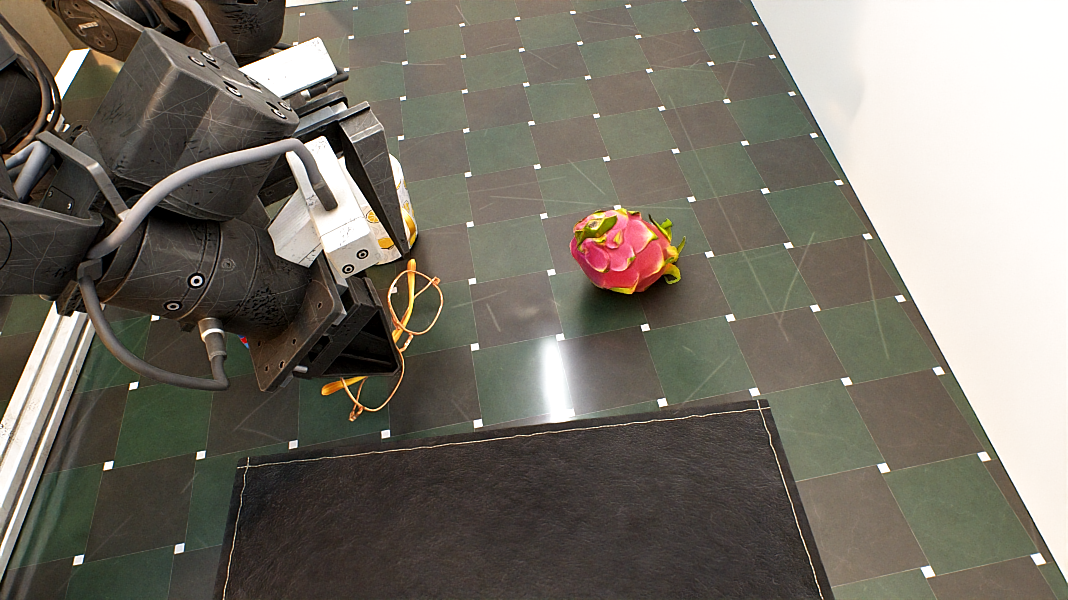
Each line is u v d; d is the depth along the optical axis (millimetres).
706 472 538
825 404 571
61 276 300
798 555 495
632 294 656
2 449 565
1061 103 433
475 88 875
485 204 744
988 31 491
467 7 997
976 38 505
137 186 311
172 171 313
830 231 687
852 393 576
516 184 760
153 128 297
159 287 336
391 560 513
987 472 527
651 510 522
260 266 370
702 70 866
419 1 1017
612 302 651
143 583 519
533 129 817
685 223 707
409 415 592
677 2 967
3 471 551
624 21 947
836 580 487
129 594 515
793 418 566
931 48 560
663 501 526
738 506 520
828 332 614
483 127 826
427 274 689
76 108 908
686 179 747
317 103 479
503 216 731
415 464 559
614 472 543
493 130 821
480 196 753
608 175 759
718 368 599
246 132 316
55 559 535
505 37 942
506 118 833
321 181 353
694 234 697
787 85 836
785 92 827
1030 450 497
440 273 688
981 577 482
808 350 604
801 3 795
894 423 557
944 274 577
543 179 762
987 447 539
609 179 755
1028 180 469
